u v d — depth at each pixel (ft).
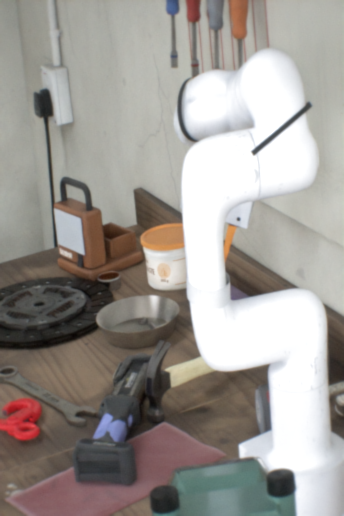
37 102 10.710
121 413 6.926
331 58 6.802
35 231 12.083
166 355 7.828
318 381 5.936
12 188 11.893
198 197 5.577
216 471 5.144
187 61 8.360
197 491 5.069
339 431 6.823
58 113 10.710
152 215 9.497
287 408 5.960
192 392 7.383
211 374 7.551
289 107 5.625
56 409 7.346
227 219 6.731
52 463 6.851
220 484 5.084
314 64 6.968
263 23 7.372
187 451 6.798
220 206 5.594
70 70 10.618
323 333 5.899
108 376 7.667
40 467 6.826
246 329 5.793
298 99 5.650
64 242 9.039
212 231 5.609
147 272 8.736
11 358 8.013
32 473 6.780
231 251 8.468
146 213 9.591
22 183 11.922
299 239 7.757
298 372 5.900
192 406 7.239
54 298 8.545
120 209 10.245
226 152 5.568
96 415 7.249
